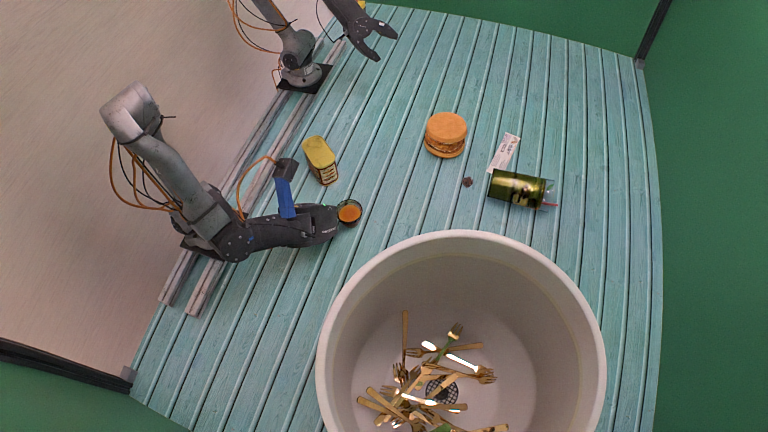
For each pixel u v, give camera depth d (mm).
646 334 786
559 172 1013
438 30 1334
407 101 1159
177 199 755
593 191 979
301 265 916
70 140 714
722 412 500
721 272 610
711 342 585
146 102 505
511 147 1040
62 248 748
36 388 431
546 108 1129
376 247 930
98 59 725
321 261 919
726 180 648
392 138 1090
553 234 925
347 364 633
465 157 1048
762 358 457
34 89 597
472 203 977
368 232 951
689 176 811
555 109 1127
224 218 663
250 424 742
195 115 1121
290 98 1191
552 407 564
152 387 779
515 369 713
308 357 811
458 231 541
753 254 529
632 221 930
